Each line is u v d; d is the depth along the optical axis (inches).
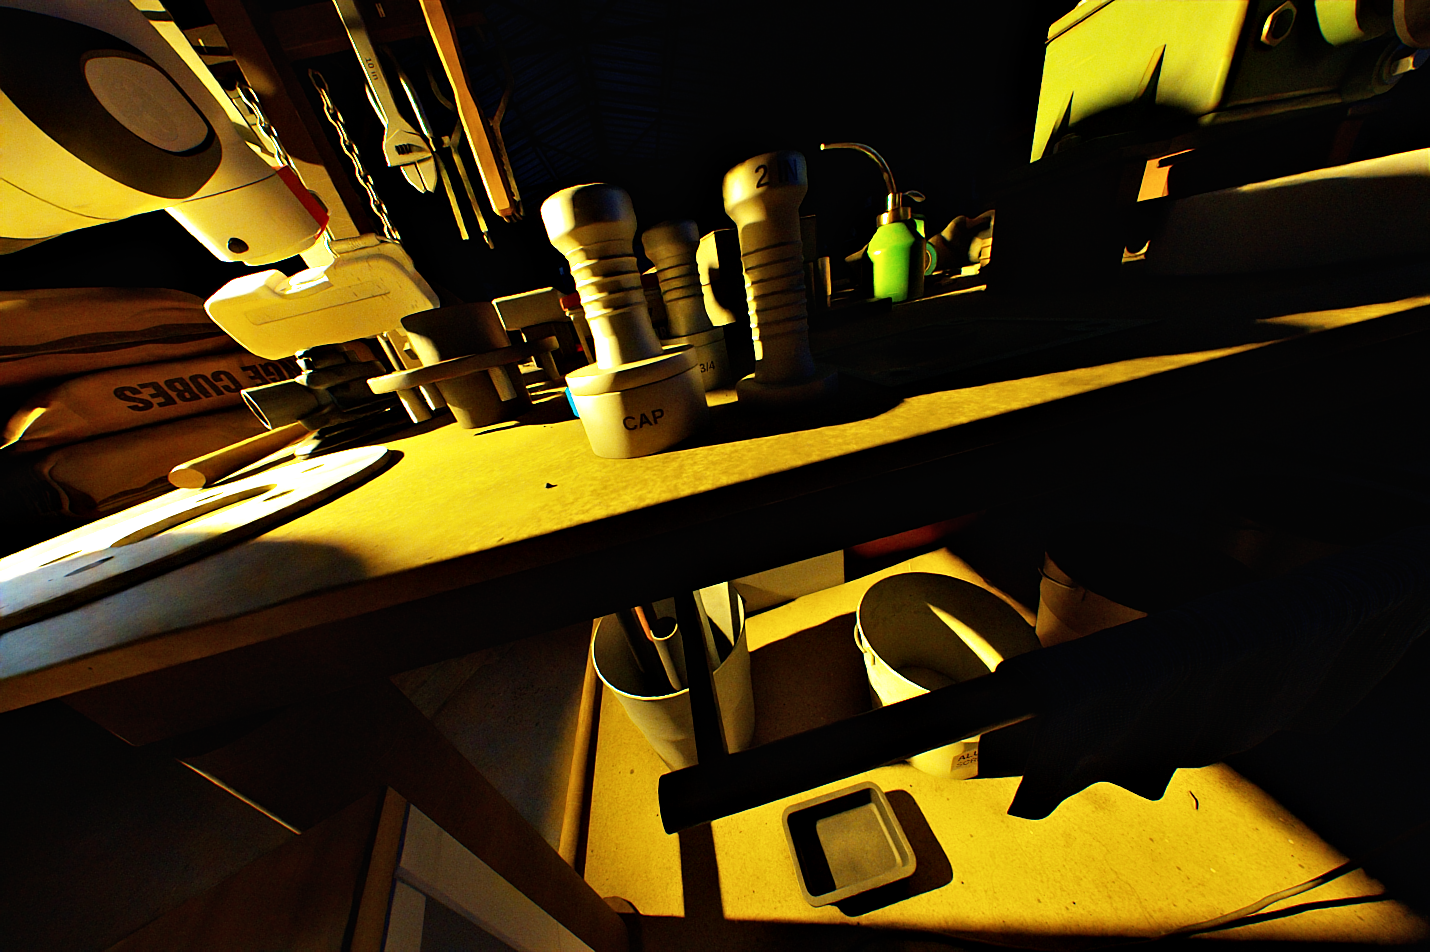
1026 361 6.49
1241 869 19.17
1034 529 44.20
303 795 8.94
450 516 5.52
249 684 8.05
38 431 23.11
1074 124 11.85
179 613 4.54
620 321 5.78
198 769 7.96
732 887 22.58
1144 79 9.90
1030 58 191.50
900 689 22.26
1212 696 7.83
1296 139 11.30
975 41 182.94
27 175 7.80
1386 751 21.79
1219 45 8.70
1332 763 21.86
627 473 5.59
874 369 8.08
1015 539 43.39
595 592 8.60
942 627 29.24
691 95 238.42
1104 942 18.13
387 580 4.36
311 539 5.89
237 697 8.14
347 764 9.46
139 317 26.96
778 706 31.81
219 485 12.47
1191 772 22.87
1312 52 8.75
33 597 5.59
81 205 8.64
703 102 247.29
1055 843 21.45
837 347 11.00
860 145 15.76
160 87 9.02
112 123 8.01
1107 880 19.83
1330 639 7.16
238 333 14.54
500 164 20.70
